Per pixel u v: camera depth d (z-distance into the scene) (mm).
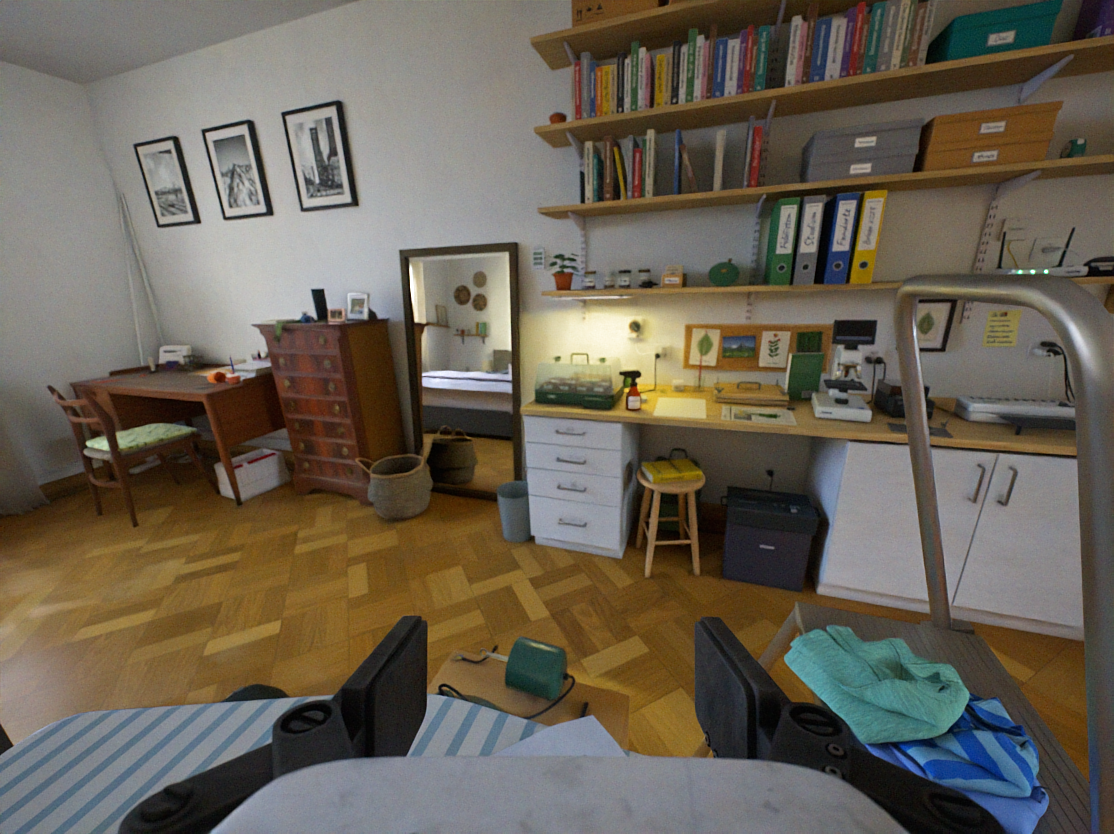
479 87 2158
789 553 1804
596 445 1910
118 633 1744
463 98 2199
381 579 2014
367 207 2568
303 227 2762
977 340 1812
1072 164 1381
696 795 61
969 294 383
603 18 1682
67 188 2979
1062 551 1455
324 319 2688
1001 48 1373
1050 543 1460
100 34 2435
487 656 1081
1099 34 1305
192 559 2213
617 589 1898
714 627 124
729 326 2100
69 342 3044
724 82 1628
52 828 346
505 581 1973
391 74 2283
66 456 3072
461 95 2198
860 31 1465
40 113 2837
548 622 1727
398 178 2447
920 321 1839
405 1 2150
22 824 349
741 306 2067
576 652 1584
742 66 1596
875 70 1482
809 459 2134
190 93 2737
